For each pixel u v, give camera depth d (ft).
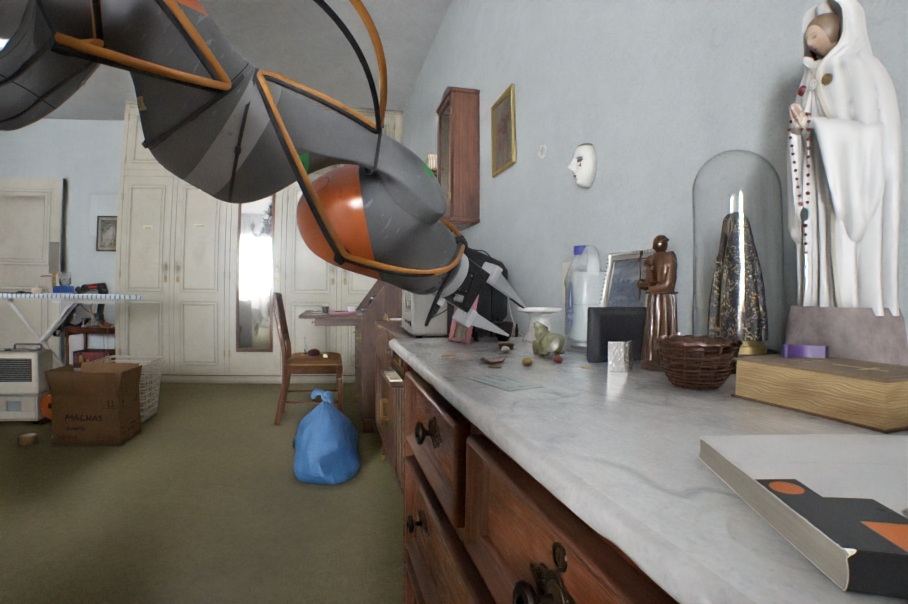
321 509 6.225
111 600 3.911
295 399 12.932
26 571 4.270
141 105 1.281
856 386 1.119
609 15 3.781
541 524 1.294
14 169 14.778
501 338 3.524
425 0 9.395
